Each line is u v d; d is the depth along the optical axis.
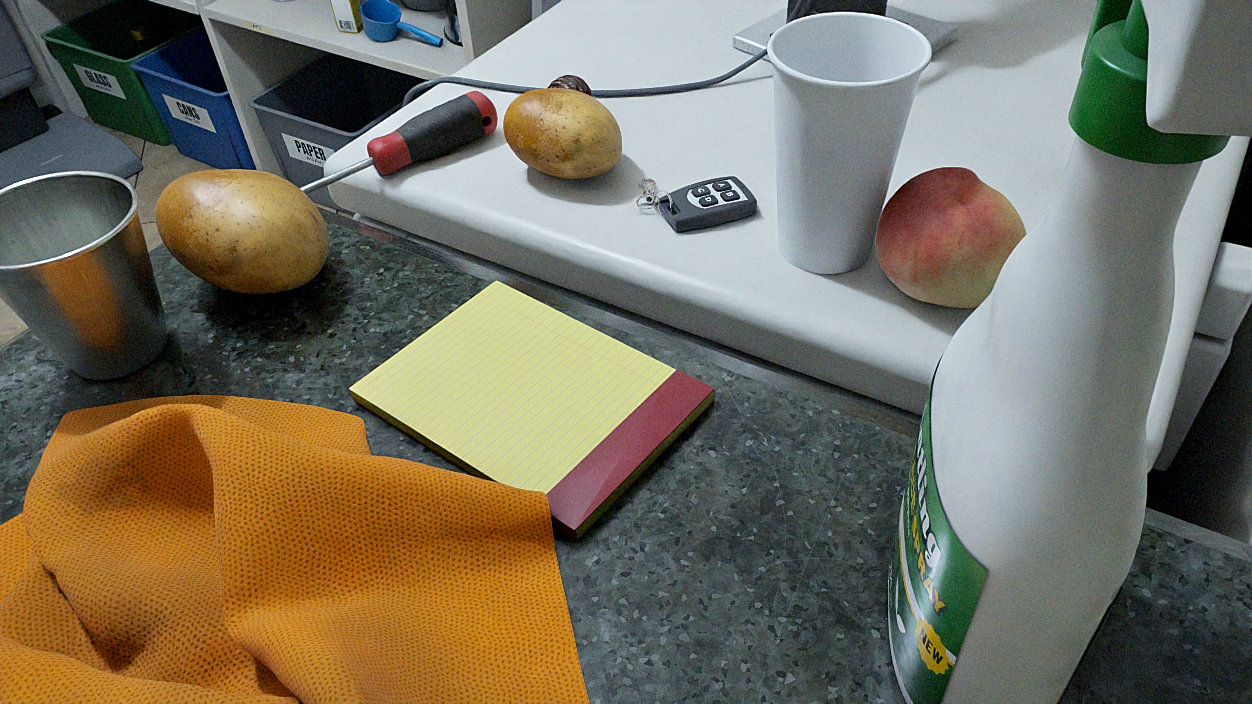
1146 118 0.205
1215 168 0.685
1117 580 0.261
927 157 0.710
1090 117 0.214
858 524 0.399
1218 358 0.650
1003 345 0.255
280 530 0.362
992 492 0.258
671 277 0.622
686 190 0.668
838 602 0.372
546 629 0.366
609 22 0.897
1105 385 0.239
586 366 0.462
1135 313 0.235
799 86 0.528
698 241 0.645
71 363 0.466
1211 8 0.170
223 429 0.378
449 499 0.385
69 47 2.323
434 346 0.476
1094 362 0.238
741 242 0.643
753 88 0.796
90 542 0.383
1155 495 1.072
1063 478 0.247
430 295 0.518
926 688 0.316
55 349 0.459
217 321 0.508
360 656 0.329
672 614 0.371
